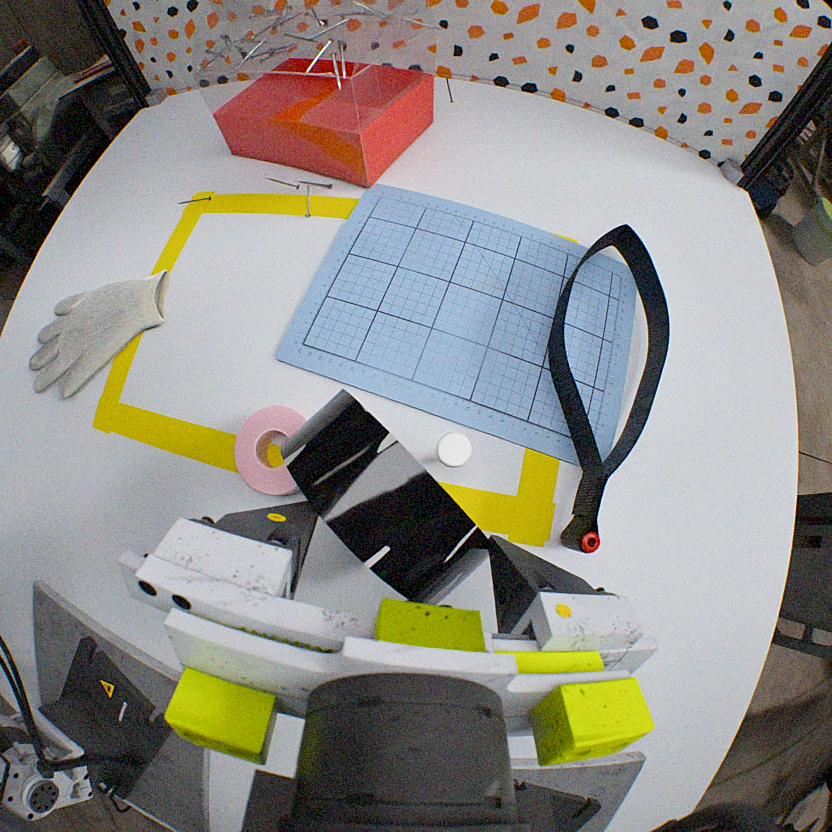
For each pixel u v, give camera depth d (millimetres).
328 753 60
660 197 360
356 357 311
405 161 366
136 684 234
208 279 337
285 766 234
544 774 216
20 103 420
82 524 283
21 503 286
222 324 325
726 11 138
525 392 303
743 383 306
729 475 286
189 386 312
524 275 327
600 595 124
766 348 315
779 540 268
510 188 356
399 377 307
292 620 90
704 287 331
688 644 252
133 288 315
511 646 108
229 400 308
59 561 274
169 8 252
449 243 335
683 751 220
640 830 192
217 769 229
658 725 233
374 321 318
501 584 158
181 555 97
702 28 185
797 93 174
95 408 310
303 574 277
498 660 81
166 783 205
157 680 236
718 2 133
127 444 301
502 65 370
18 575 266
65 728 155
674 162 379
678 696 239
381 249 334
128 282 322
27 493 289
